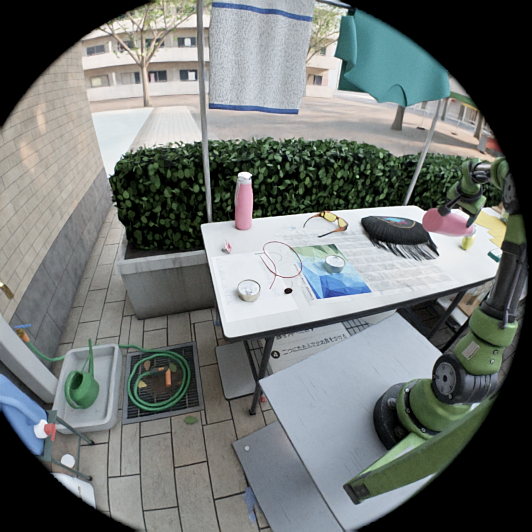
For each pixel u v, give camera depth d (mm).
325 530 756
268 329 635
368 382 580
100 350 1297
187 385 1225
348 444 472
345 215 1154
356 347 659
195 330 1513
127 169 1099
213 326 1539
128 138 5907
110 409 1040
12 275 1052
